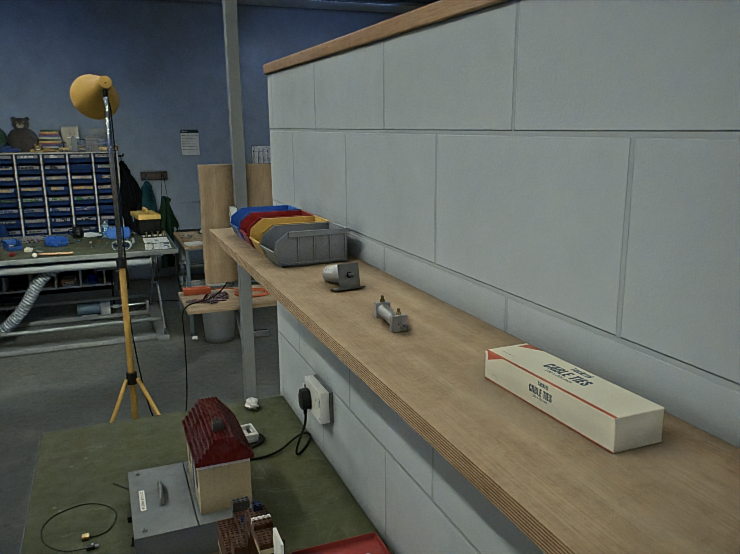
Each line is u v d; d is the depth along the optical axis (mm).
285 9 8279
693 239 657
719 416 648
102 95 3303
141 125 7941
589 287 803
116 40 7672
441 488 1232
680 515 524
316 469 1852
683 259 670
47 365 5333
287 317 2196
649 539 494
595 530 505
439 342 937
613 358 776
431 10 1084
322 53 1602
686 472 587
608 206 761
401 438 1387
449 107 1078
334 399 1796
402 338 956
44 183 7323
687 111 651
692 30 638
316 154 1750
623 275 749
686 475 582
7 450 3947
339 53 1523
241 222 1742
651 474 584
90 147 7424
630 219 732
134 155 7977
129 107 7856
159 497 1570
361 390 1589
